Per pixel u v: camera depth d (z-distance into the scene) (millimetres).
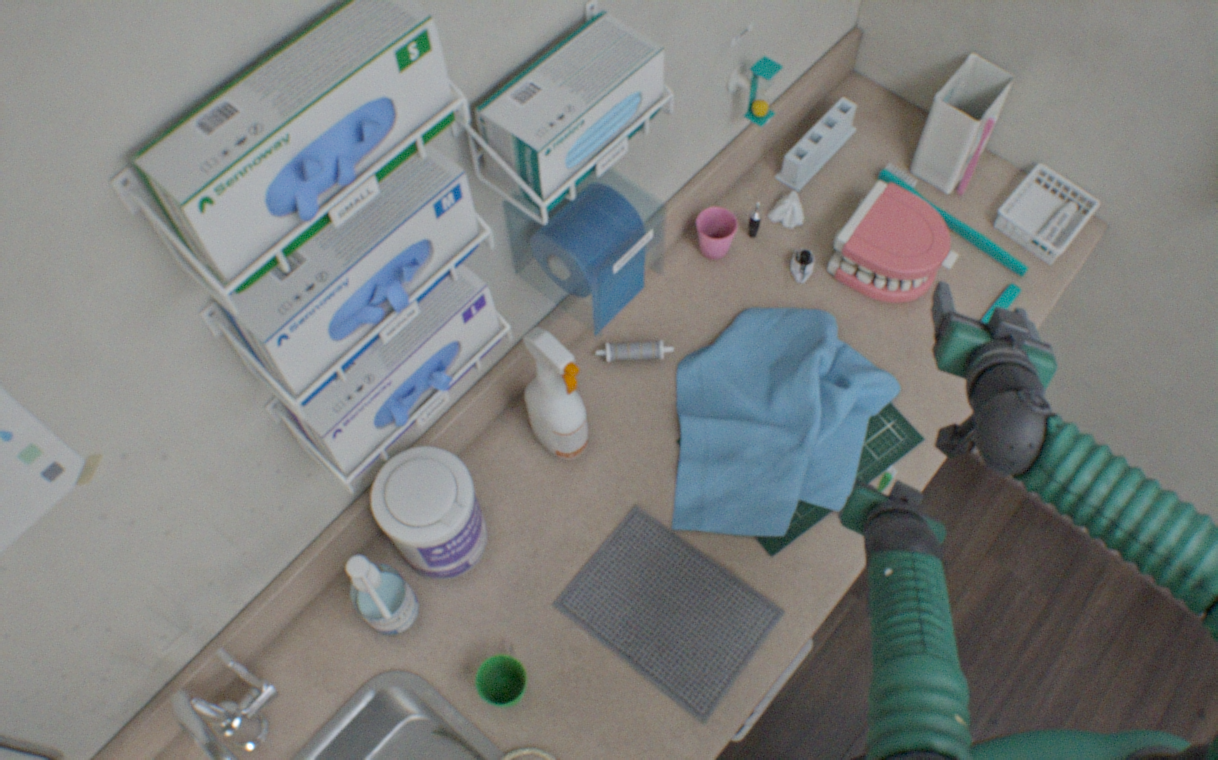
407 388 1041
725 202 1662
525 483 1411
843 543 1372
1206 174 1449
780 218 1636
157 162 656
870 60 1782
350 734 1265
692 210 1594
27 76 583
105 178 680
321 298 829
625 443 1444
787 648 1299
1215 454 1849
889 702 711
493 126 955
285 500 1150
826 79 1732
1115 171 1571
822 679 2130
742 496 1395
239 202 683
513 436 1447
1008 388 846
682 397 1479
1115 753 1058
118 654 1043
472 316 1064
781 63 1577
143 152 660
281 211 724
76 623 949
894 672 725
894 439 1447
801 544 1371
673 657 1289
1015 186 1692
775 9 1434
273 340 808
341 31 719
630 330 1537
